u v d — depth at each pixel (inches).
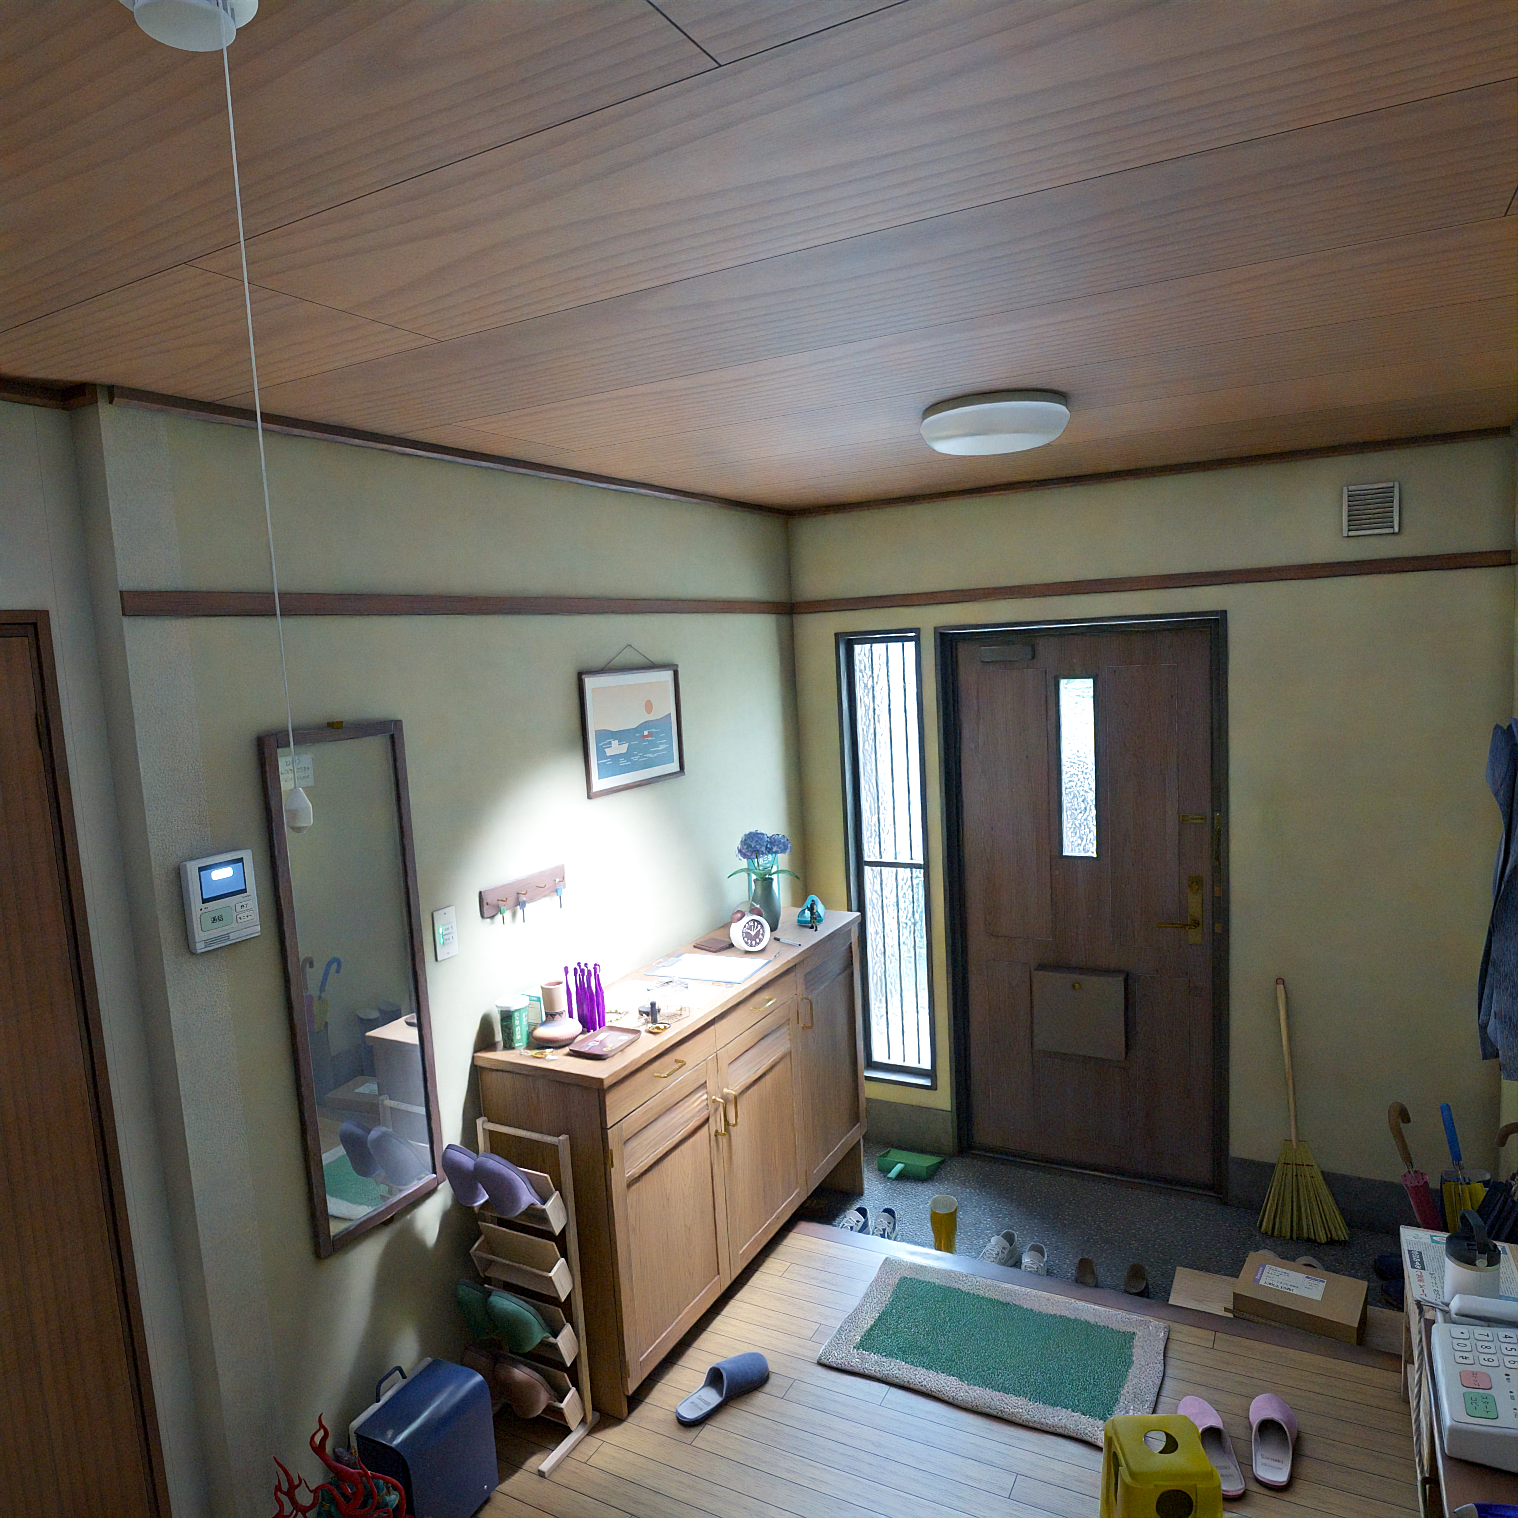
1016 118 40.97
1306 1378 99.29
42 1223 70.44
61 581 71.70
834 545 158.31
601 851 120.21
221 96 36.01
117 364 66.03
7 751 68.61
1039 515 143.57
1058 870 151.21
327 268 52.41
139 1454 76.18
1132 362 80.51
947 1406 98.72
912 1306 113.73
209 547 77.63
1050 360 78.67
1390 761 127.39
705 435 99.72
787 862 161.79
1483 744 122.63
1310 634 129.82
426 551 96.59
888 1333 109.28
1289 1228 133.86
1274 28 35.38
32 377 67.55
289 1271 83.75
